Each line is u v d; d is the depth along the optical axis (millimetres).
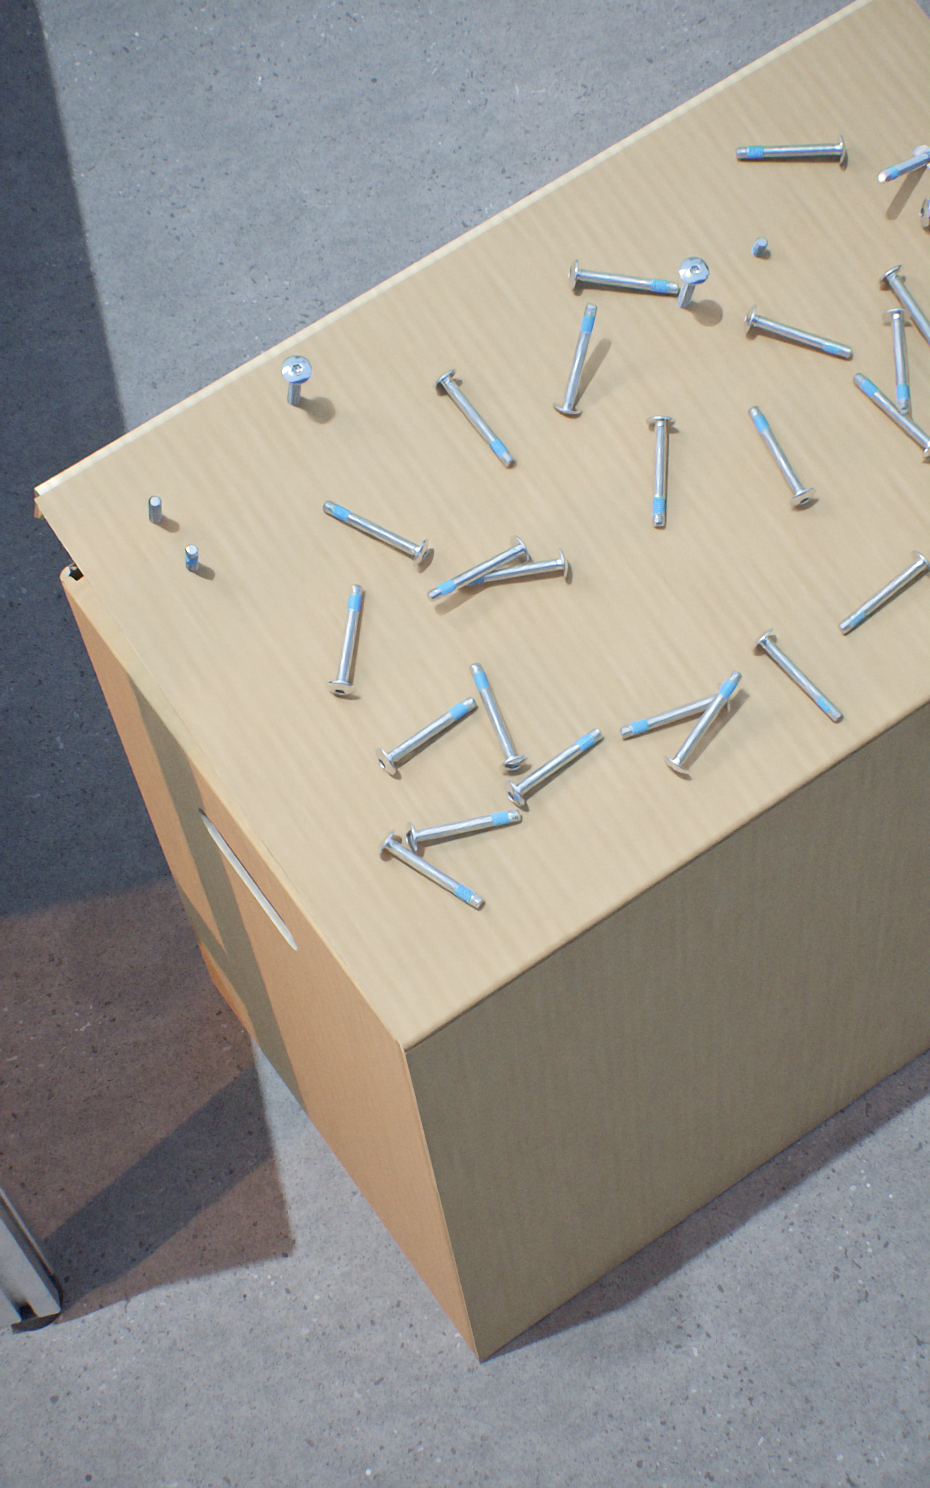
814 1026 1657
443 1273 1670
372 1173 1701
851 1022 1693
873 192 1447
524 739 1359
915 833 1511
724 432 1407
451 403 1399
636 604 1380
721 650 1377
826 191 1446
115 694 1506
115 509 1370
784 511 1398
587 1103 1524
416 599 1372
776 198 1443
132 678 1419
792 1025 1631
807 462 1406
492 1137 1476
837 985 1625
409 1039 1319
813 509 1399
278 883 1372
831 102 1460
